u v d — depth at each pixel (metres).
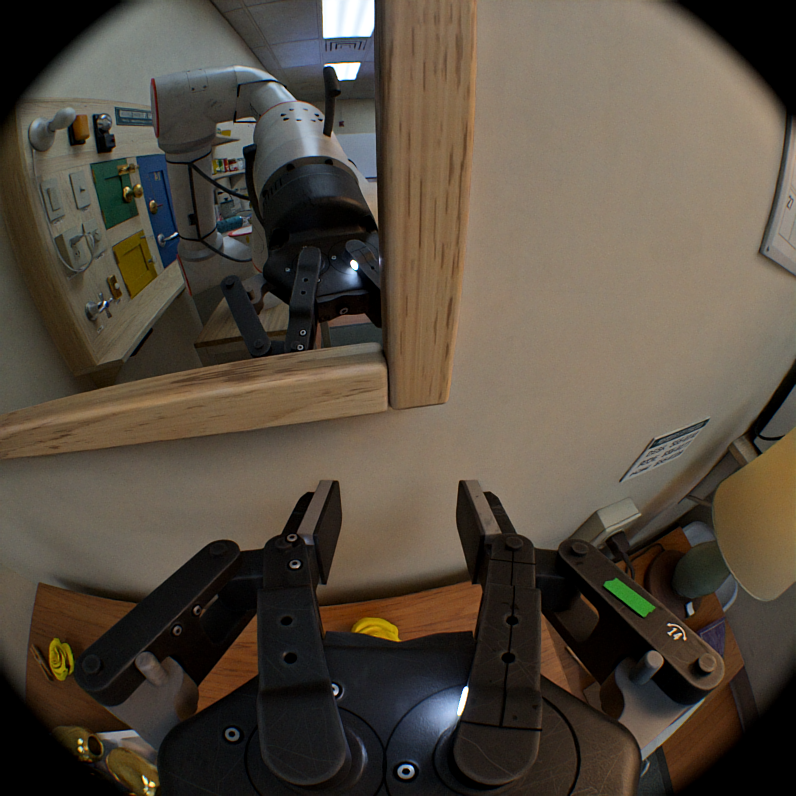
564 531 0.372
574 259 0.108
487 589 0.058
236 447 0.143
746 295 0.139
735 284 0.130
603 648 0.051
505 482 0.220
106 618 0.238
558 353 0.142
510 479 0.219
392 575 0.331
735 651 0.252
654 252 0.109
